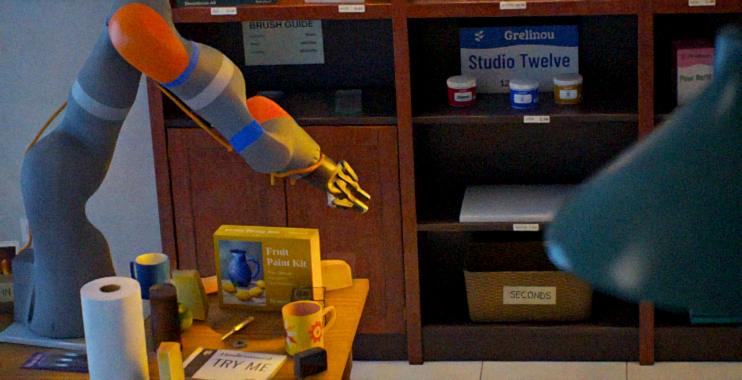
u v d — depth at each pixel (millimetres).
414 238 5815
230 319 4424
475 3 5552
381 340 5975
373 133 5731
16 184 6311
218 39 6034
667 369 5834
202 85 4143
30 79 6183
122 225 6315
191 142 5809
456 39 5943
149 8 4054
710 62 5647
